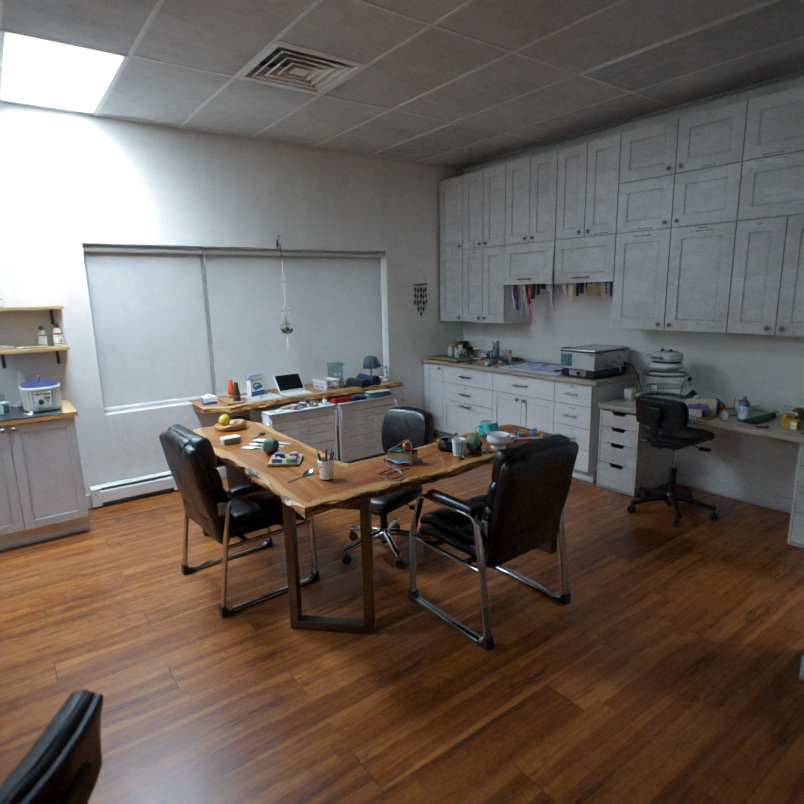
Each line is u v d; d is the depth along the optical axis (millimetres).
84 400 4386
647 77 3633
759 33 3025
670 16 2827
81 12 2649
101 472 4537
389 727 2171
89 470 4482
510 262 5414
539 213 5075
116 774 1984
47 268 4111
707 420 3906
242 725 2198
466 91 3836
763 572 3265
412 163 5880
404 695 2341
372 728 2168
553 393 4925
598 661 2525
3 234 3926
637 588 3126
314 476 2817
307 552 3656
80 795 1100
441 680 2426
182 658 2614
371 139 4988
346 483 2703
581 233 4742
